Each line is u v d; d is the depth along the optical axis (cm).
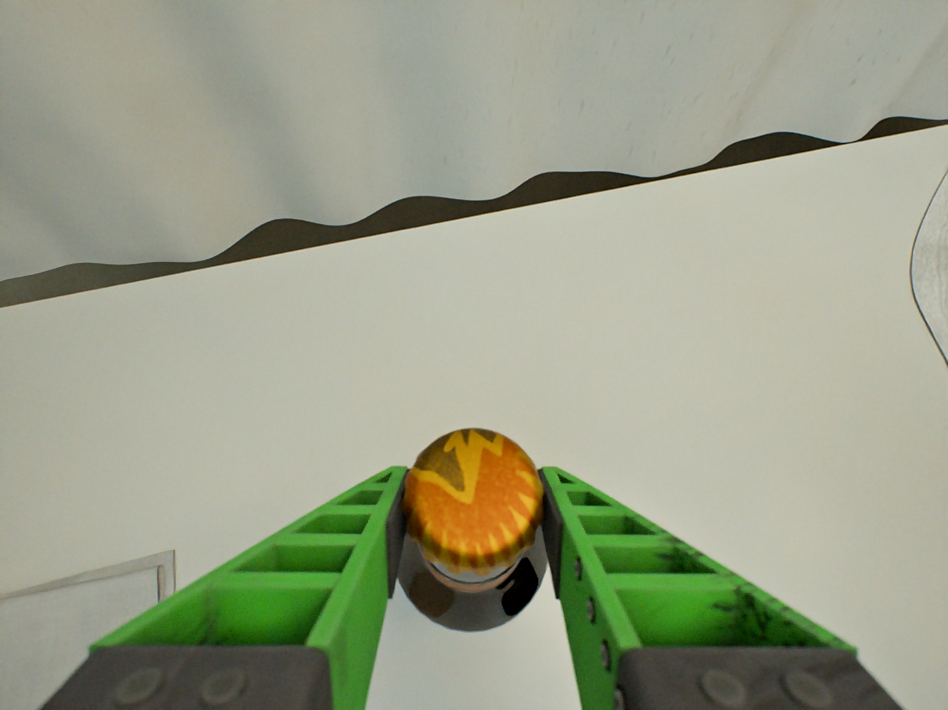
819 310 40.0
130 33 27.8
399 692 27.6
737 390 36.6
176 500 32.4
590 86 39.5
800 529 32.0
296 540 8.5
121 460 33.6
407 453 34.0
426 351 37.8
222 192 38.7
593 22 35.1
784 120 49.2
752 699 5.2
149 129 31.7
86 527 31.5
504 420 35.3
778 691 5.3
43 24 24.9
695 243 43.2
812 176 47.3
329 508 9.9
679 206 45.3
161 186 34.7
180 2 27.2
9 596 29.4
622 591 7.1
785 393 36.5
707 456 34.2
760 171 47.6
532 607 29.7
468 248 42.6
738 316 39.7
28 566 30.4
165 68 30.2
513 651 28.6
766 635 6.7
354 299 40.0
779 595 30.1
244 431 34.6
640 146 44.2
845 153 48.9
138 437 34.3
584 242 43.1
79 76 27.3
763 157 74.7
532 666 28.2
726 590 7.1
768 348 38.3
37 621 28.4
